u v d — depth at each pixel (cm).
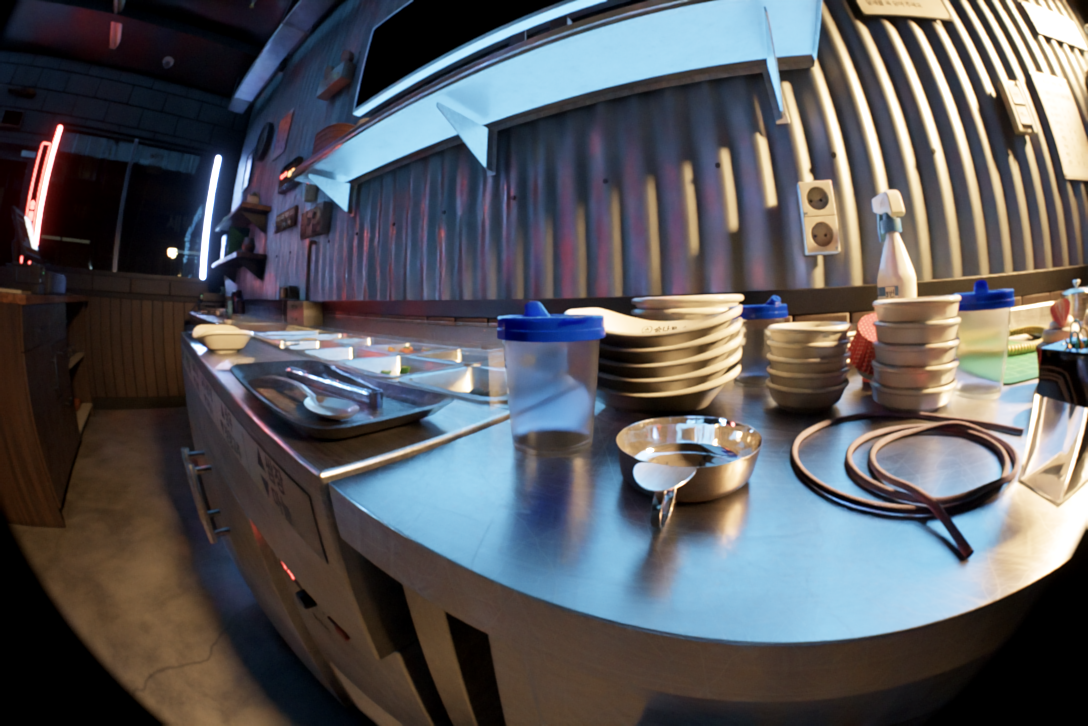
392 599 18.6
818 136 53.5
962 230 37.5
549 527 14.0
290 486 19.3
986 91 29.8
